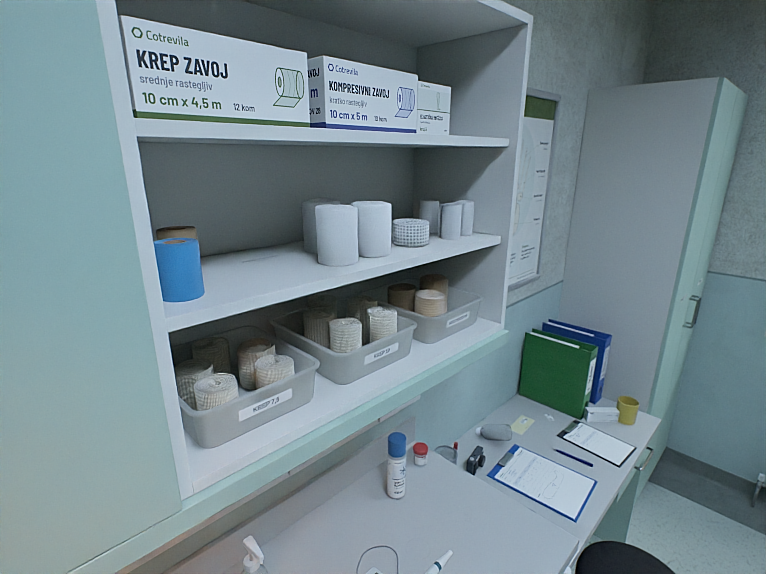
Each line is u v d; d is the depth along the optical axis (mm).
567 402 1831
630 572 1354
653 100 1707
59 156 370
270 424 668
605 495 1410
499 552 1038
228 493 573
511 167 962
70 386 413
